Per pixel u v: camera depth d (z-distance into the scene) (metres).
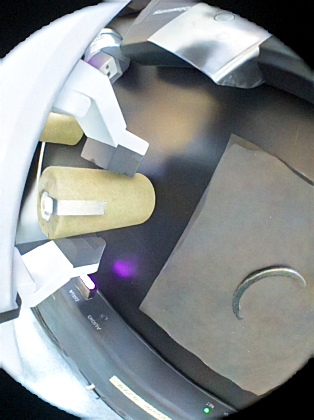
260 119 0.061
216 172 0.069
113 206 0.073
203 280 0.075
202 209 0.074
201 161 0.079
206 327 0.075
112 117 0.051
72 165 0.139
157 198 0.094
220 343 0.070
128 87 0.100
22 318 0.310
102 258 0.124
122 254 0.112
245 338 0.063
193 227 0.077
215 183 0.070
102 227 0.075
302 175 0.051
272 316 0.057
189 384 0.080
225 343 0.069
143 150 0.071
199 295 0.076
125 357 0.086
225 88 0.067
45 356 0.261
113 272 0.118
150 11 0.055
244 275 0.065
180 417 0.058
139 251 0.104
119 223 0.082
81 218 0.063
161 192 0.092
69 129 0.117
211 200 0.072
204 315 0.075
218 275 0.071
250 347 0.062
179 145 0.084
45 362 0.248
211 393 0.079
